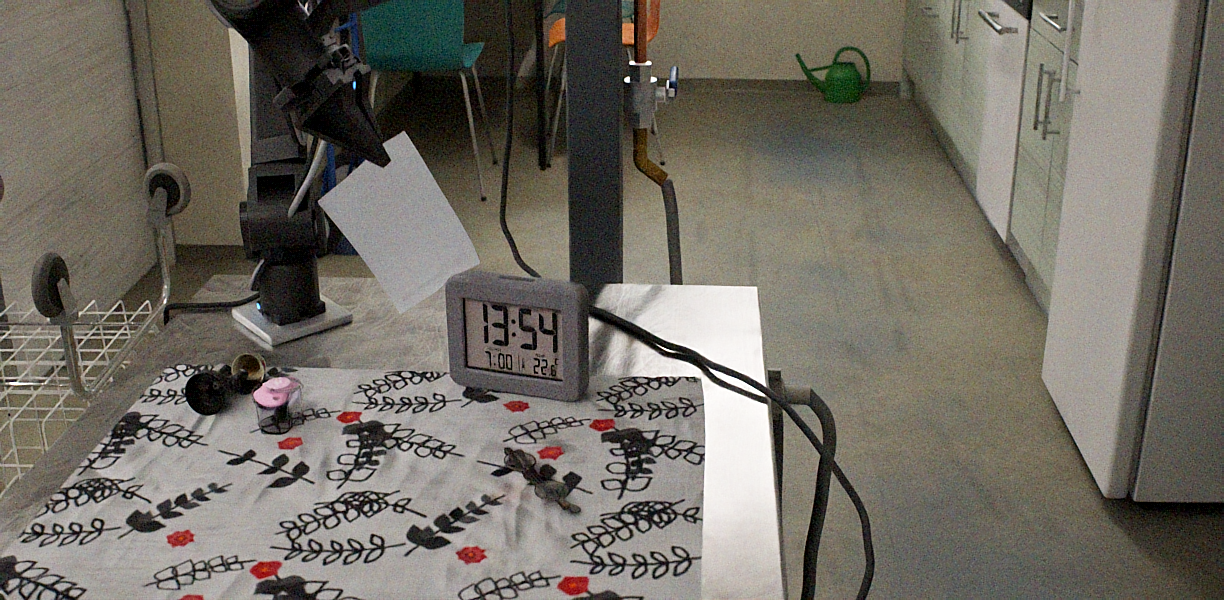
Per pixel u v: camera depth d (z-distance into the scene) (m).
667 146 5.044
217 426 1.073
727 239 4.043
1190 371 2.388
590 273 1.451
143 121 3.721
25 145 3.030
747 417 1.084
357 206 1.107
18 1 2.977
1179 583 2.299
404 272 1.132
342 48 1.084
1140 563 2.362
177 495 0.969
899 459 2.746
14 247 2.984
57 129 3.199
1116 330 2.449
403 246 1.123
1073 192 2.759
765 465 1.009
